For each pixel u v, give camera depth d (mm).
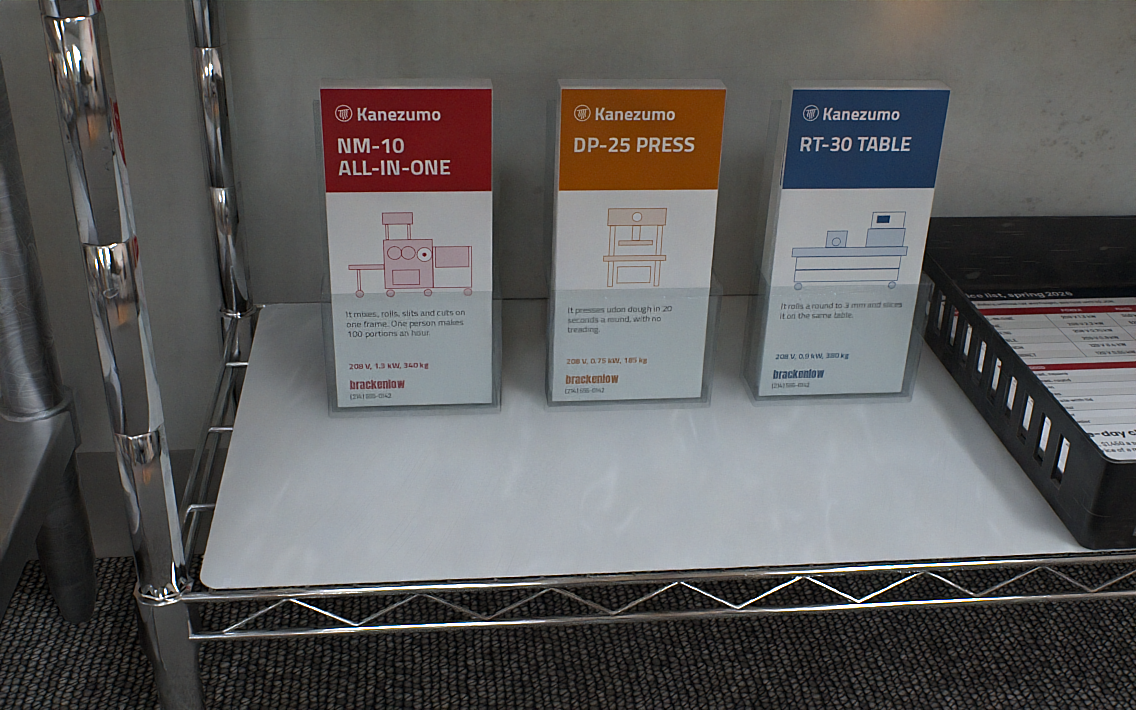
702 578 679
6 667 946
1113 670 985
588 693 944
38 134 892
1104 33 941
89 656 960
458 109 731
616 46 906
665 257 788
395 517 714
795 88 748
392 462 762
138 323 571
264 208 938
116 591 1027
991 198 1001
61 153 901
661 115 746
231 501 722
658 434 801
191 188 924
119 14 857
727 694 948
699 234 783
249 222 943
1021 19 929
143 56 873
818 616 1030
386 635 992
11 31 855
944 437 810
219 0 820
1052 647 1006
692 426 811
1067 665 988
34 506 815
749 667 975
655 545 699
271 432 787
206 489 780
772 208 796
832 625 1021
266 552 682
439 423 803
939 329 936
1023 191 1001
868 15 915
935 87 760
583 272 786
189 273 958
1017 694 958
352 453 770
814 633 1012
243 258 910
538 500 733
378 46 887
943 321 885
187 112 896
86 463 1029
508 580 669
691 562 687
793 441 799
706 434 803
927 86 761
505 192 953
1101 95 966
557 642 992
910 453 791
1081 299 975
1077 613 1045
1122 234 995
